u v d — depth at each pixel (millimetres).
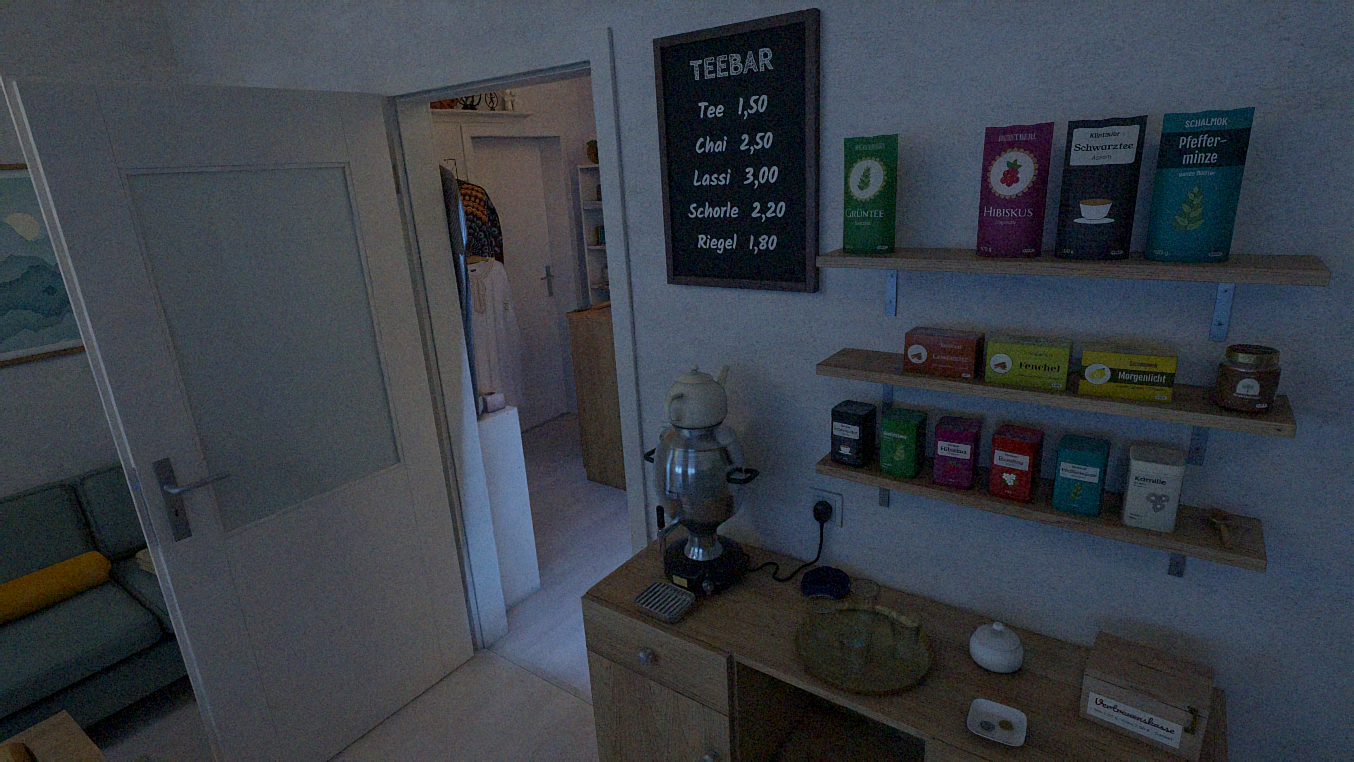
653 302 1798
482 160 4579
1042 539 1378
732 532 1852
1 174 2586
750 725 1514
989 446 1390
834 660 1369
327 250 2105
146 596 2582
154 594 2573
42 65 2646
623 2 1608
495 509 2918
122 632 2367
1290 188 1027
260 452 2021
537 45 1774
